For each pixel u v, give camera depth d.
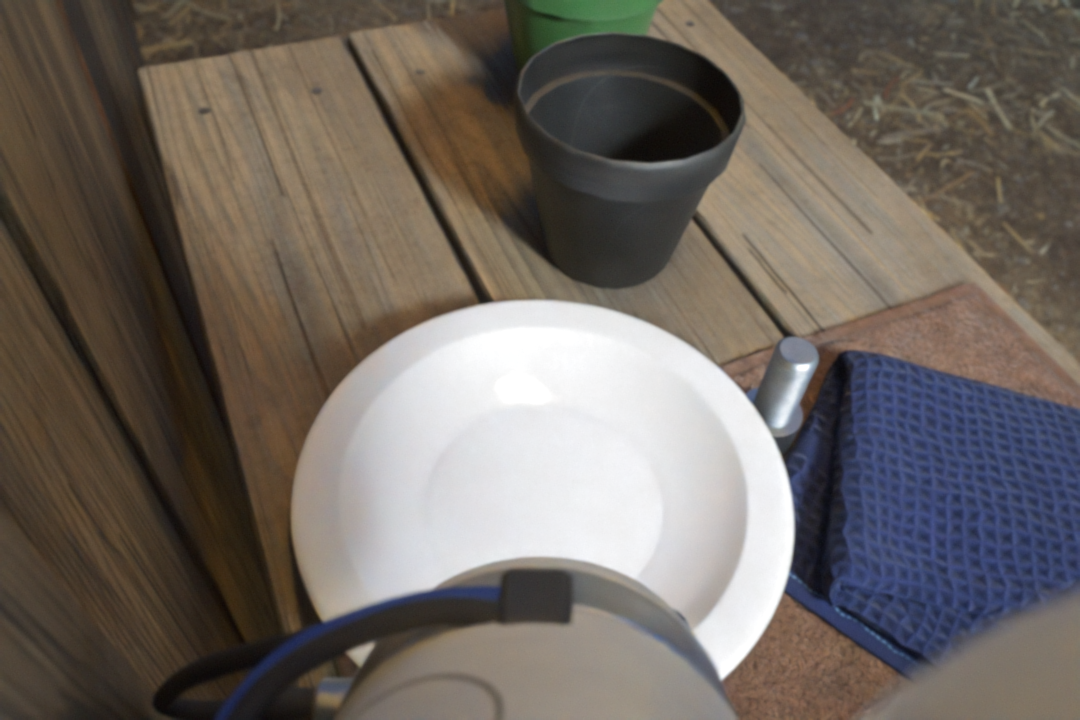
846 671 0.362
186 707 0.186
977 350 0.485
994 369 0.477
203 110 0.578
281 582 0.374
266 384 0.440
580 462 0.405
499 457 0.403
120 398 0.331
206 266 0.489
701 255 0.524
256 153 0.555
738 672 0.358
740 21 2.204
